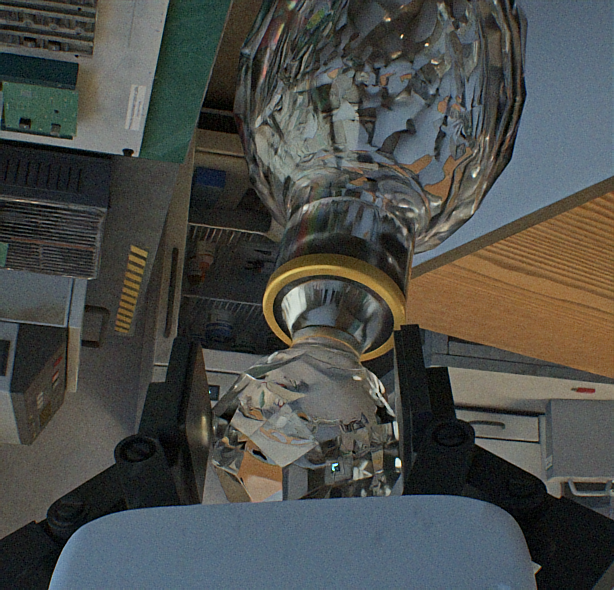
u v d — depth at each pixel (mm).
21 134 1131
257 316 2753
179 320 2692
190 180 2374
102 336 1806
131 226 1516
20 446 2533
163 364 2215
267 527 198
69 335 1583
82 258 1509
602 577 200
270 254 2535
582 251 1368
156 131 1144
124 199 1422
